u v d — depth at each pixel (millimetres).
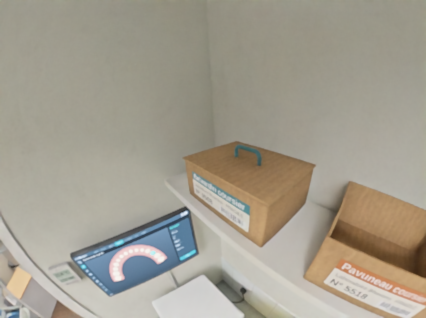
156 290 588
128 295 493
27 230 216
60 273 274
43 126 226
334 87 227
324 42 203
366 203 207
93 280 335
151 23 309
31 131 205
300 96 288
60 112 249
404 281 59
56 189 278
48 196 264
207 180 305
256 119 399
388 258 141
